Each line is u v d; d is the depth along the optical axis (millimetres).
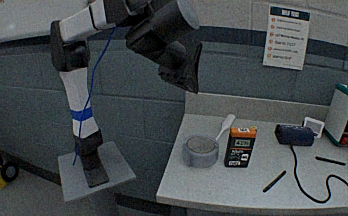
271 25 628
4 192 1167
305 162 503
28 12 795
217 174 480
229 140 477
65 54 402
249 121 762
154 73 808
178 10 234
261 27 645
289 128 597
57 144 1151
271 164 508
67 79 434
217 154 517
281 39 639
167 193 420
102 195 597
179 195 415
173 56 329
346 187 382
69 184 506
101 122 978
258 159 533
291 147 562
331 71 637
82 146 503
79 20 348
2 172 1198
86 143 498
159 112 879
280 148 580
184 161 526
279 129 624
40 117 1089
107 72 852
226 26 673
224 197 407
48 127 1106
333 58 615
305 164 495
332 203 345
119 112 927
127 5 266
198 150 580
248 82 740
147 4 257
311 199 368
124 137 983
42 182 1369
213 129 701
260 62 698
